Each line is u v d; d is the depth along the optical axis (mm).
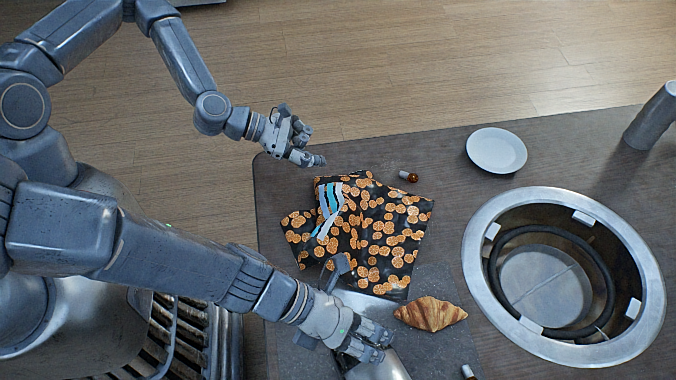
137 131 2118
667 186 1055
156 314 1115
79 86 2287
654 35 2493
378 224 992
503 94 2244
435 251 964
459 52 2420
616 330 951
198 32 2521
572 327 989
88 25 850
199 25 2556
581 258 1080
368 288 910
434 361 838
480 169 1084
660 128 1056
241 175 1975
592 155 1106
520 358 841
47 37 813
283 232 991
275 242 977
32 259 368
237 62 2382
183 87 914
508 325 873
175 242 467
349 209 955
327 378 822
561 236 1049
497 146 1115
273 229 995
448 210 1021
